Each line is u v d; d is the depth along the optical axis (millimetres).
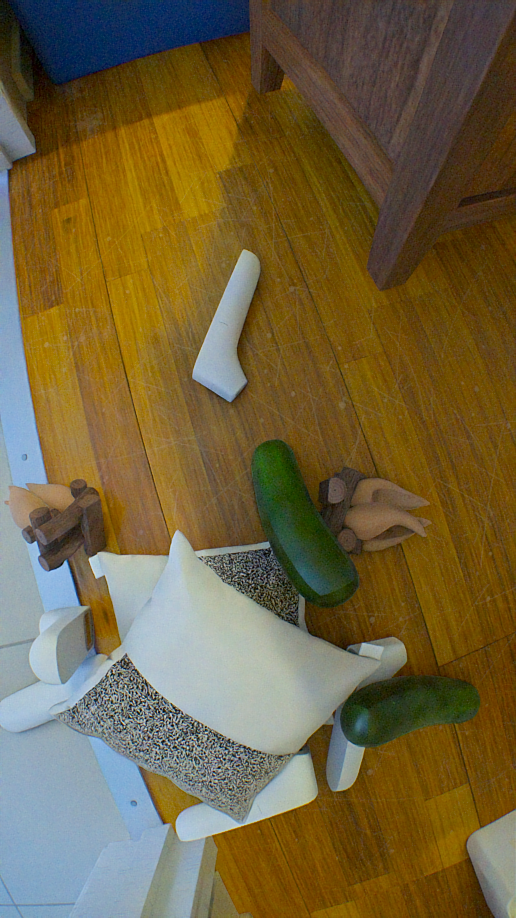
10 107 383
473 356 406
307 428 394
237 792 255
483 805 329
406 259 365
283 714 251
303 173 444
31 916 301
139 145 453
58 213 436
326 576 281
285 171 444
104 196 440
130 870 266
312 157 448
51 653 232
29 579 369
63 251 427
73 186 443
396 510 346
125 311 414
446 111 211
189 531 378
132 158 449
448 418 396
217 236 428
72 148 455
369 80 277
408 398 399
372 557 374
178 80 475
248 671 252
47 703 322
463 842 322
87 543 348
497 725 345
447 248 428
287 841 326
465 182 270
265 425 394
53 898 307
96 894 250
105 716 250
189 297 416
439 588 369
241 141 453
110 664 265
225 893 309
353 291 417
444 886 312
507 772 335
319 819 330
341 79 311
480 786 334
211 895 287
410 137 256
